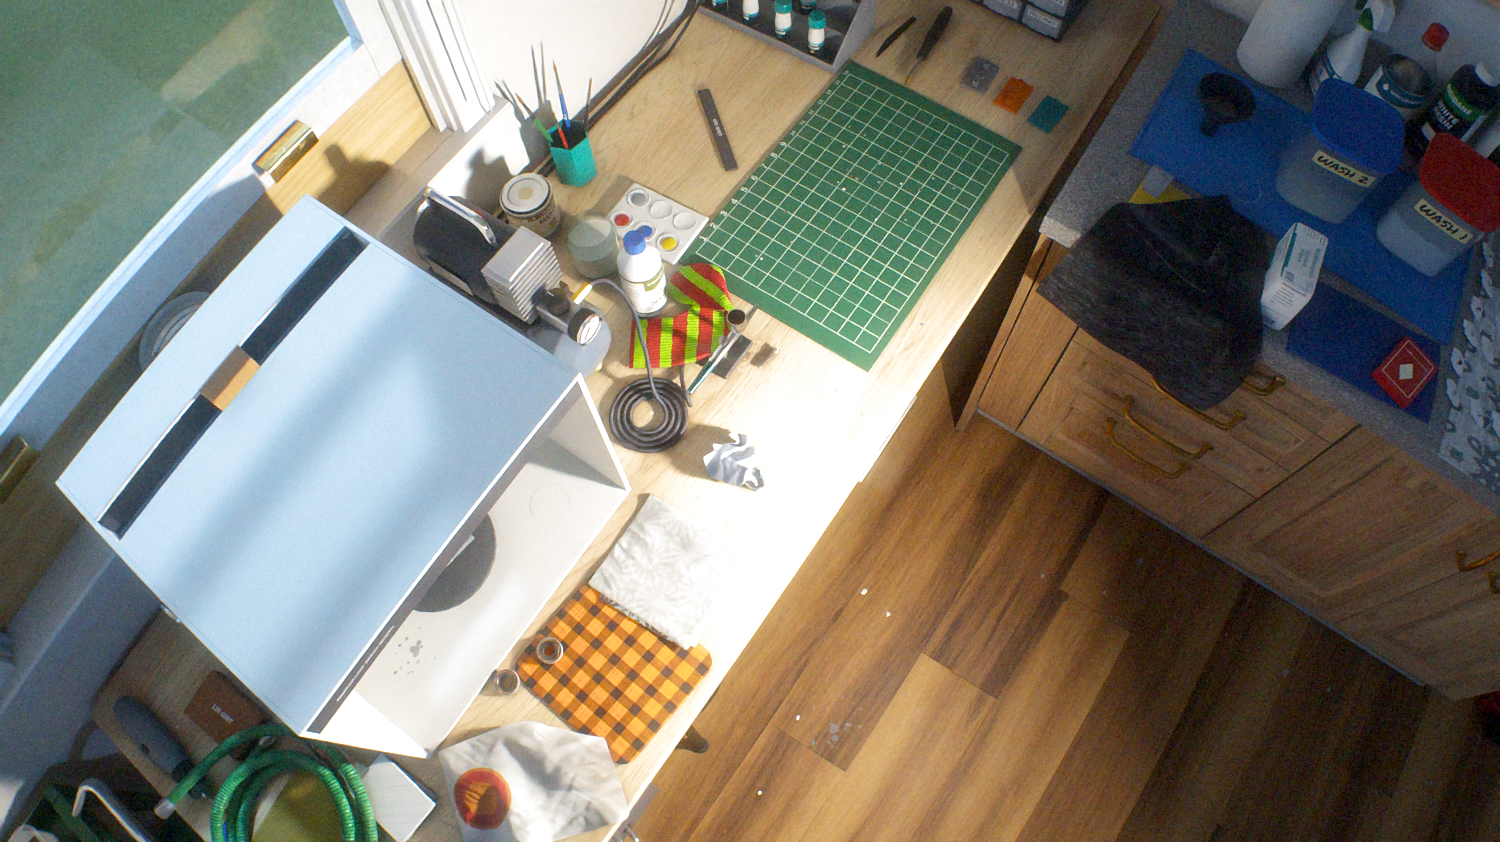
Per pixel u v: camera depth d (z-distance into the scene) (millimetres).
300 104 946
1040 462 2018
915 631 1876
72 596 918
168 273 902
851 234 1296
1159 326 1285
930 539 1952
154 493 831
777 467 1165
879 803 1741
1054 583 1912
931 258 1281
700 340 1226
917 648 1862
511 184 1247
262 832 977
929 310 1252
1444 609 1431
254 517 794
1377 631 1628
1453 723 1763
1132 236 1234
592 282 1104
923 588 1911
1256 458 1458
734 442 1178
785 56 1435
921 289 1261
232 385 857
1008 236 1300
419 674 1055
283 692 732
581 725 1039
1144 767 1757
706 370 1167
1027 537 1952
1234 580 1907
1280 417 1338
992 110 1393
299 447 821
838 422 1188
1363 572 1523
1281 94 1359
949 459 2022
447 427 829
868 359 1219
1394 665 1810
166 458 934
